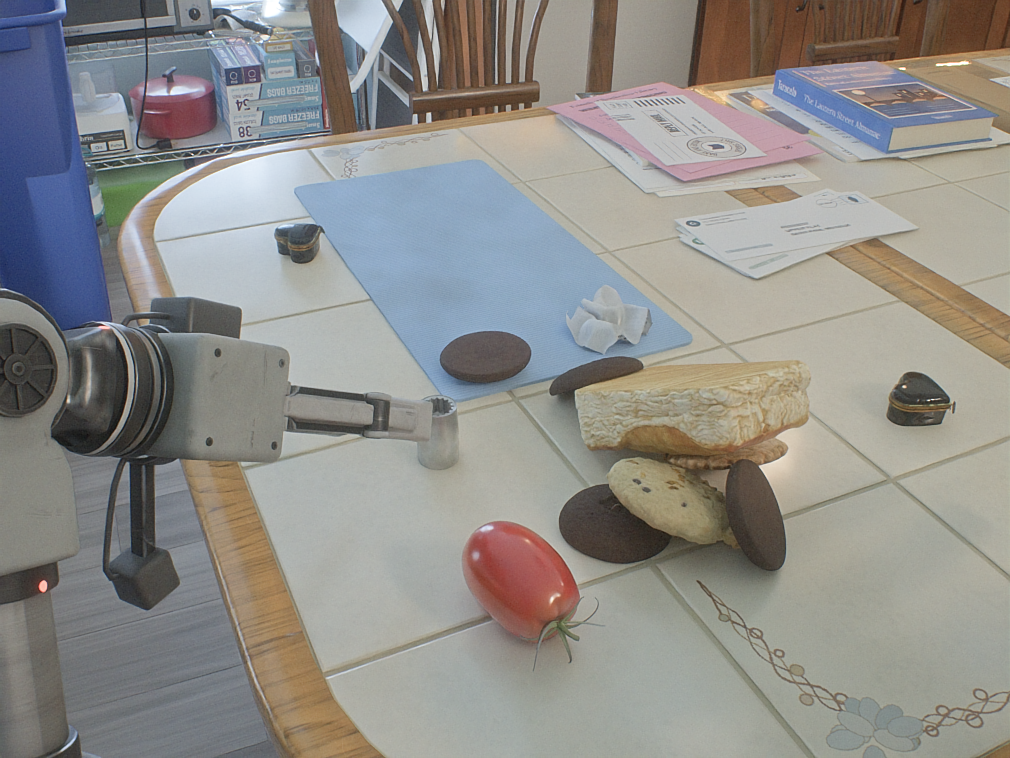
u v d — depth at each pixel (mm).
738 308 901
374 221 1038
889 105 1269
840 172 1186
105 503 1791
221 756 1356
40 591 398
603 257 984
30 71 1841
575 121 1309
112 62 2981
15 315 389
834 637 575
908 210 1096
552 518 657
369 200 1083
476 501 670
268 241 1000
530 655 560
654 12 2499
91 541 1707
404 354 825
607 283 931
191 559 1676
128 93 3049
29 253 2038
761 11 1623
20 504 390
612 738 515
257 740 1379
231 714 1415
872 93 1310
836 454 721
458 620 581
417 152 1217
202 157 2848
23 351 388
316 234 968
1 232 1989
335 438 726
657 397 633
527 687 541
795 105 1366
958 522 661
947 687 544
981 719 526
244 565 615
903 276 965
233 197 1091
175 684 1456
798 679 549
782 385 610
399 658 557
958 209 1102
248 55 2818
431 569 615
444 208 1070
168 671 1476
